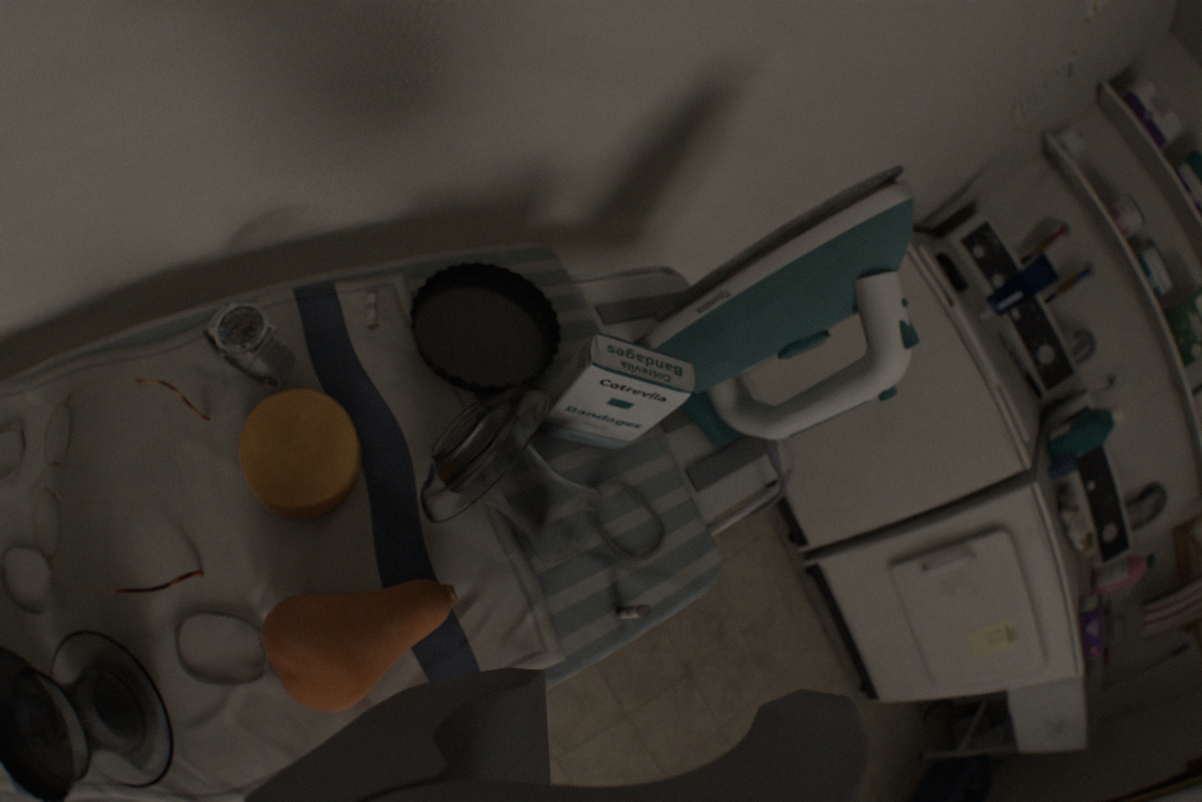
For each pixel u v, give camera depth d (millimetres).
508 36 279
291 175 297
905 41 402
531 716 109
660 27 320
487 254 411
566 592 312
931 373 1022
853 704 89
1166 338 682
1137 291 836
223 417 253
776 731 73
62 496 163
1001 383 874
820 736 68
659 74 379
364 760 55
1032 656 808
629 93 392
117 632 155
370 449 295
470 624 274
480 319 376
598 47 323
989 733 1379
